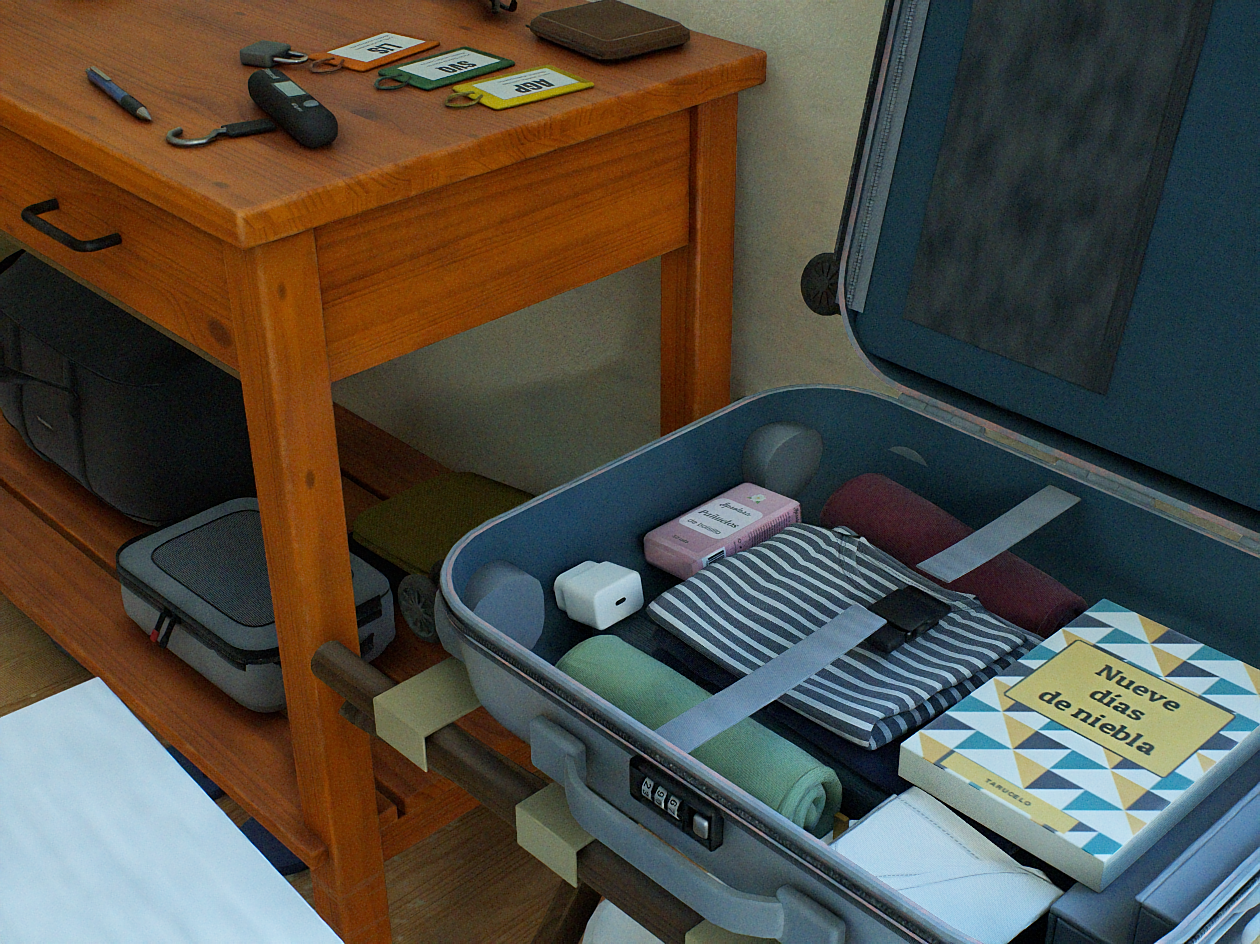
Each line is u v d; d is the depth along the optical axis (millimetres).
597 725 903
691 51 1382
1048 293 1103
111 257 1311
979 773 888
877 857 871
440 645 1654
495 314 1319
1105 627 1000
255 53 1344
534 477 1899
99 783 788
